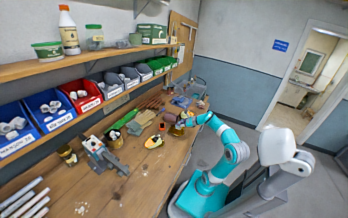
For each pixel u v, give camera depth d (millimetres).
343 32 982
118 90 586
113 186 480
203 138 2002
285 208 990
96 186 462
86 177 486
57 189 403
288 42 1396
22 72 214
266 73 1751
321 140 1661
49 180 424
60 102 422
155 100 1139
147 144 706
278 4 1245
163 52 1246
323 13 1026
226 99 2310
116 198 435
